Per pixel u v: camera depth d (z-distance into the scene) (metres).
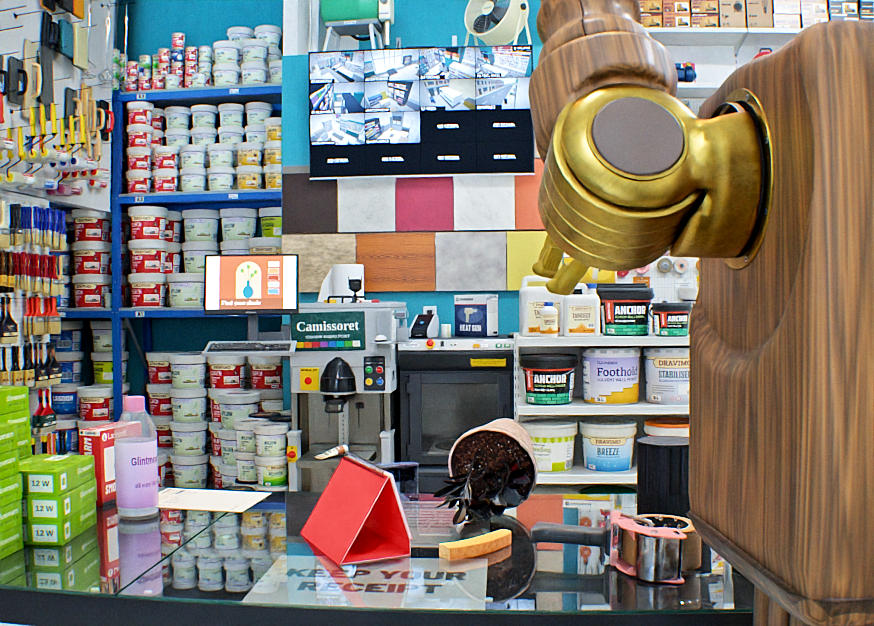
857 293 0.452
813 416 0.460
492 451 1.419
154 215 6.285
